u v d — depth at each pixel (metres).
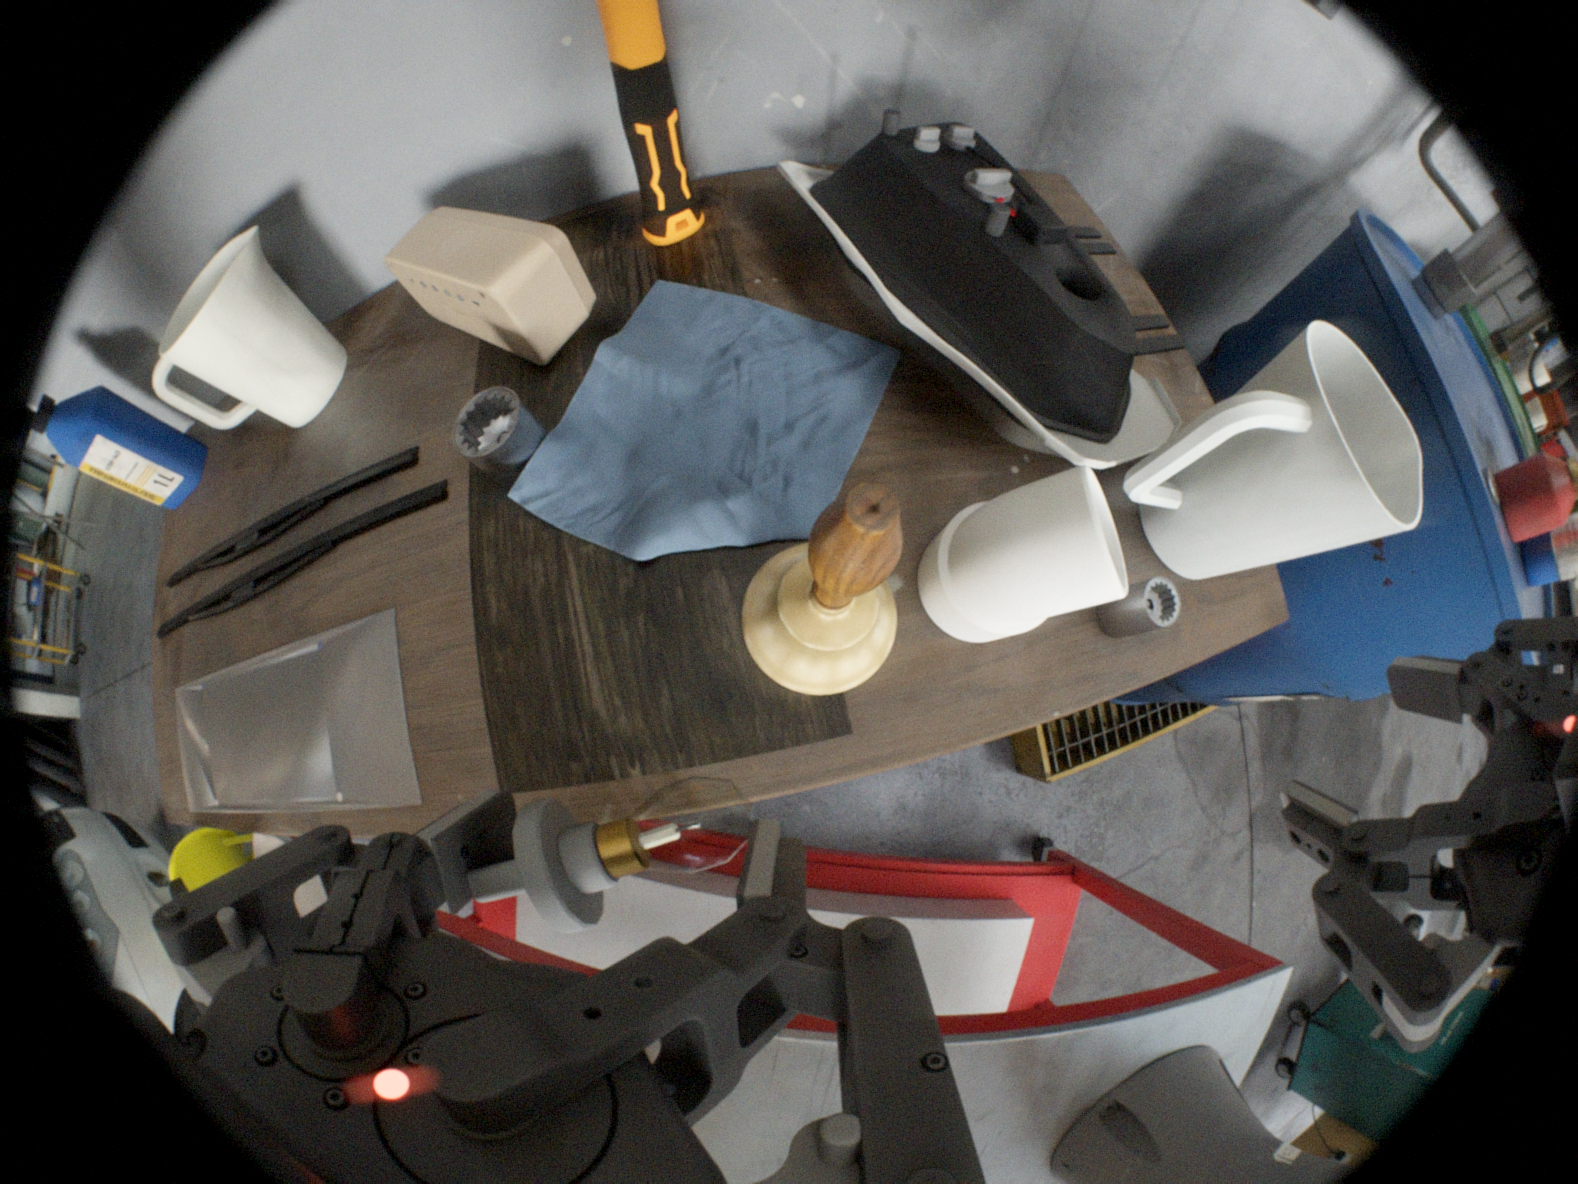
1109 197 0.397
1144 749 1.093
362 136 0.167
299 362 0.240
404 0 0.082
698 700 0.256
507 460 0.243
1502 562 0.124
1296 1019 0.811
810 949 0.074
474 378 0.294
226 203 0.127
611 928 0.698
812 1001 0.070
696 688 0.257
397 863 0.072
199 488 0.273
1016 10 0.185
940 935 0.713
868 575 0.128
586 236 0.320
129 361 0.149
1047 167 0.362
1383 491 0.149
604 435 0.283
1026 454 0.292
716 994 0.056
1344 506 0.135
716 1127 0.276
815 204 0.266
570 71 0.203
